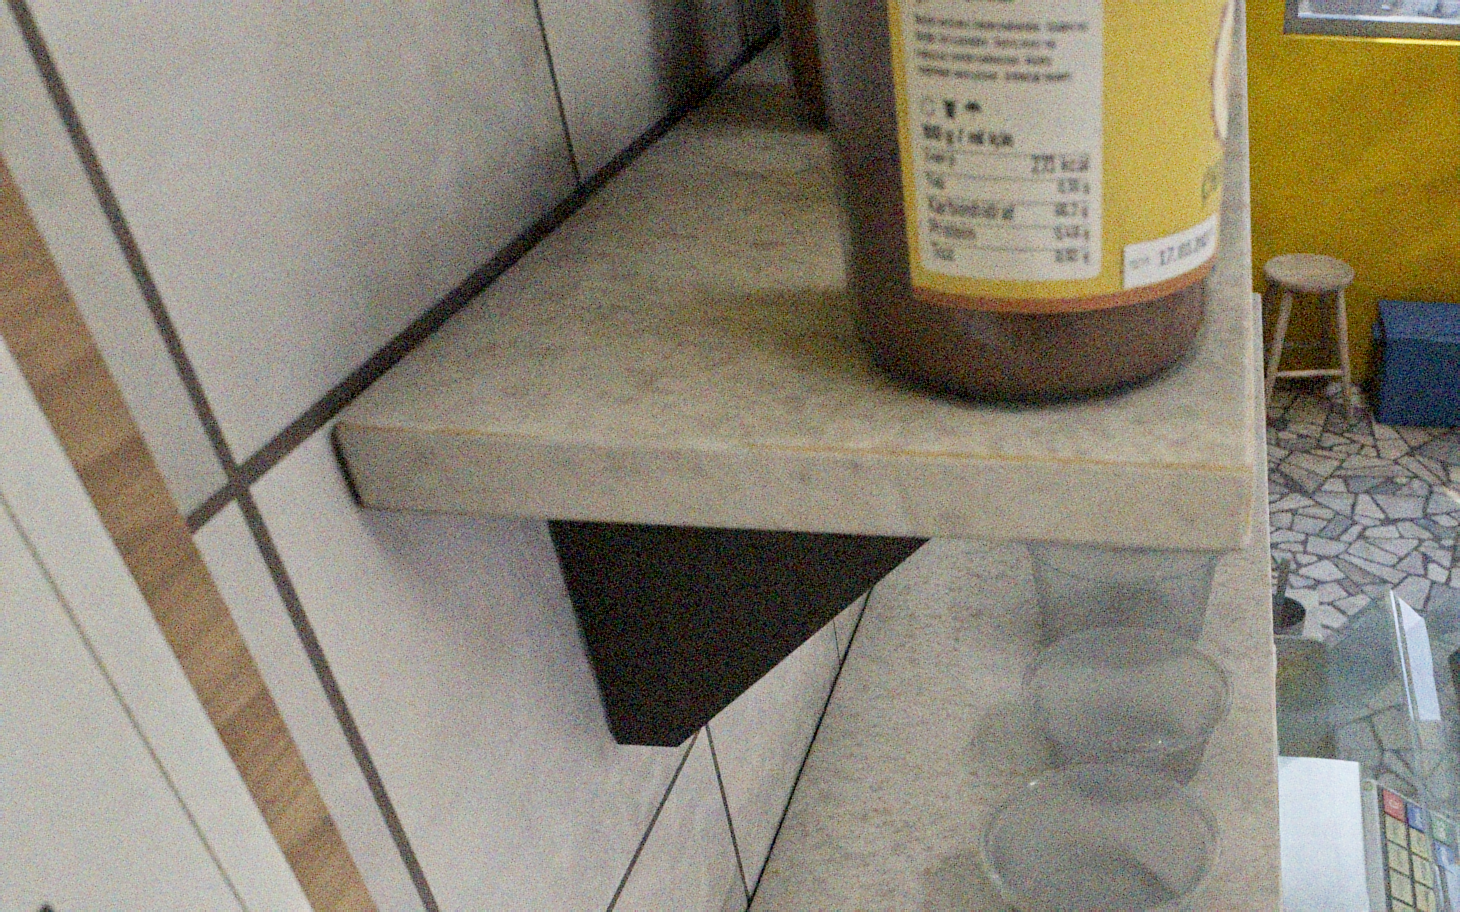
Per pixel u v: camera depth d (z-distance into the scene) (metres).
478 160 0.360
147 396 0.251
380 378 0.324
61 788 0.224
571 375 0.322
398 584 0.335
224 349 0.270
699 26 0.510
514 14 0.375
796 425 0.305
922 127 0.274
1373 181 4.392
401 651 0.338
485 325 0.343
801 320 0.352
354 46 0.306
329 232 0.301
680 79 0.494
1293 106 4.256
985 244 0.287
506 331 0.341
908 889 0.634
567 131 0.412
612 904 0.478
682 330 0.344
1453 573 3.864
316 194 0.296
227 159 0.268
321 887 0.295
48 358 0.218
